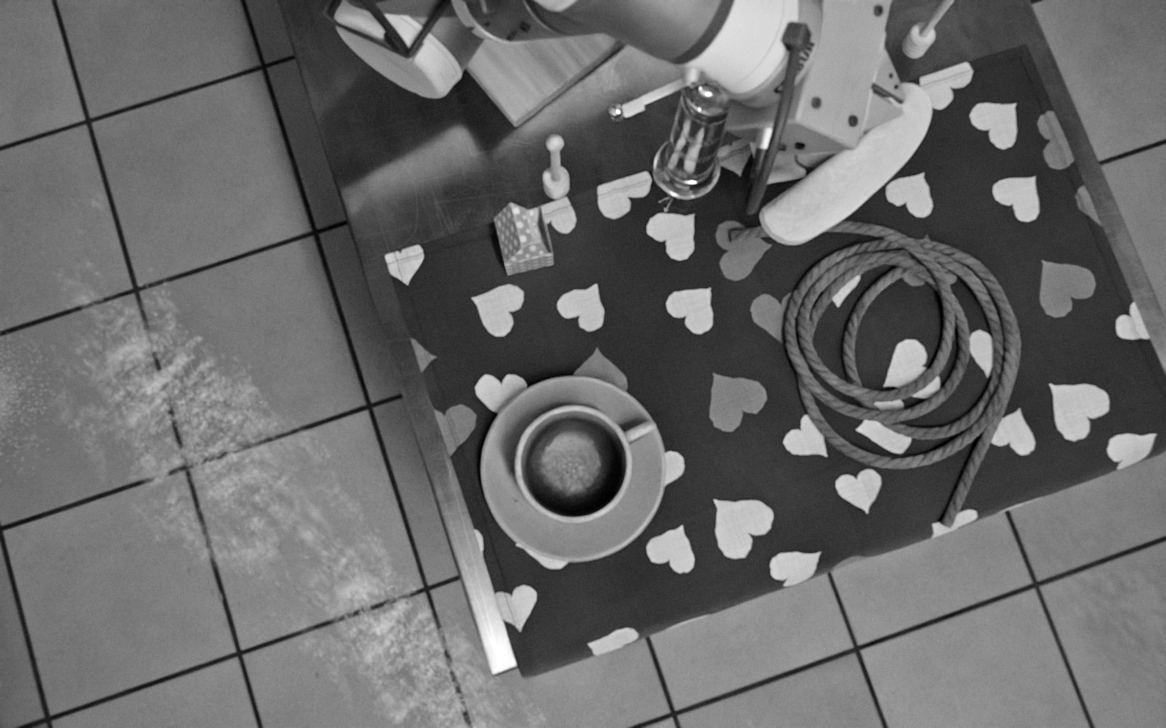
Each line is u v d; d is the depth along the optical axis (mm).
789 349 881
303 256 1822
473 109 924
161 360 1792
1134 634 1744
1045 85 934
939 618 1746
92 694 1710
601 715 1715
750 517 870
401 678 1720
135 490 1760
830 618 1742
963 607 1748
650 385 888
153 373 1789
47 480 1760
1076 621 1746
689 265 904
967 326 893
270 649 1724
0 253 1817
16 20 1880
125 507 1756
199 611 1732
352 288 1815
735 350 894
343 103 923
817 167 734
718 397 888
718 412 886
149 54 1874
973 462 868
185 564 1743
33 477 1761
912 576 1754
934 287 895
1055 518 1771
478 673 1722
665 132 923
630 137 922
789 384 890
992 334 893
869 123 628
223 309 1807
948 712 1722
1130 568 1760
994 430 875
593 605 857
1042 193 918
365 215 909
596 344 893
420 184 913
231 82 1868
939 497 873
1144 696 1730
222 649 1723
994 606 1748
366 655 1724
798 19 565
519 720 1712
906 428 876
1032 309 902
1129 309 903
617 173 917
